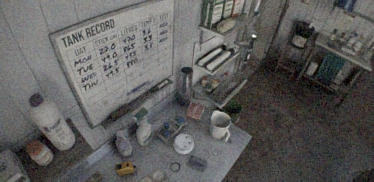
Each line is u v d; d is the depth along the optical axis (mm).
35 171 527
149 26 802
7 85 454
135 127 1122
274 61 3541
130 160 1006
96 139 908
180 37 1050
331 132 2328
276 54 3505
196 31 1147
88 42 609
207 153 1075
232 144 1129
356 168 1910
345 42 2507
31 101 450
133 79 897
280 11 2705
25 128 562
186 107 1326
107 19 622
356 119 2535
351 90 2410
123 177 931
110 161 989
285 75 3228
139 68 892
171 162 1019
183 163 1020
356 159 2005
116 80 810
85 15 562
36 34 464
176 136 1147
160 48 940
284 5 2517
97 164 966
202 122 1239
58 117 526
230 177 1847
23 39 439
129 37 746
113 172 945
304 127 2377
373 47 2138
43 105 476
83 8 544
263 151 2089
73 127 675
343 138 2255
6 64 428
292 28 3036
